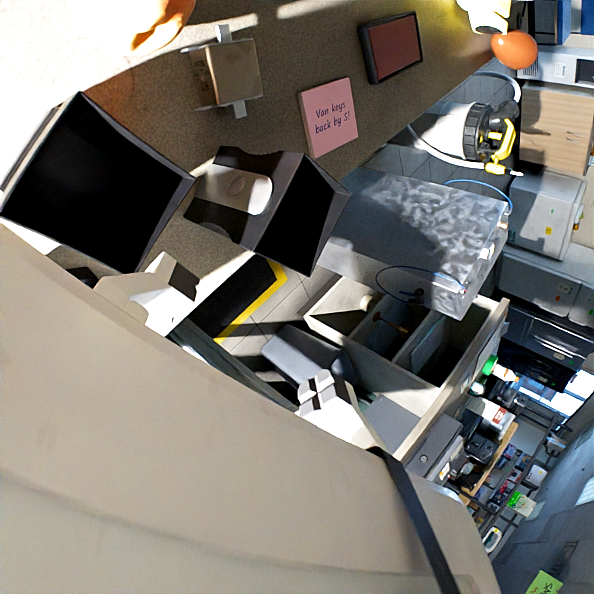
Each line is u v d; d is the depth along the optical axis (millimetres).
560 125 2936
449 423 1285
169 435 51
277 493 59
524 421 8769
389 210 1445
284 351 1799
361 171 1643
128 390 51
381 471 92
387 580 64
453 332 1961
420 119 1457
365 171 1632
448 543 90
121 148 188
